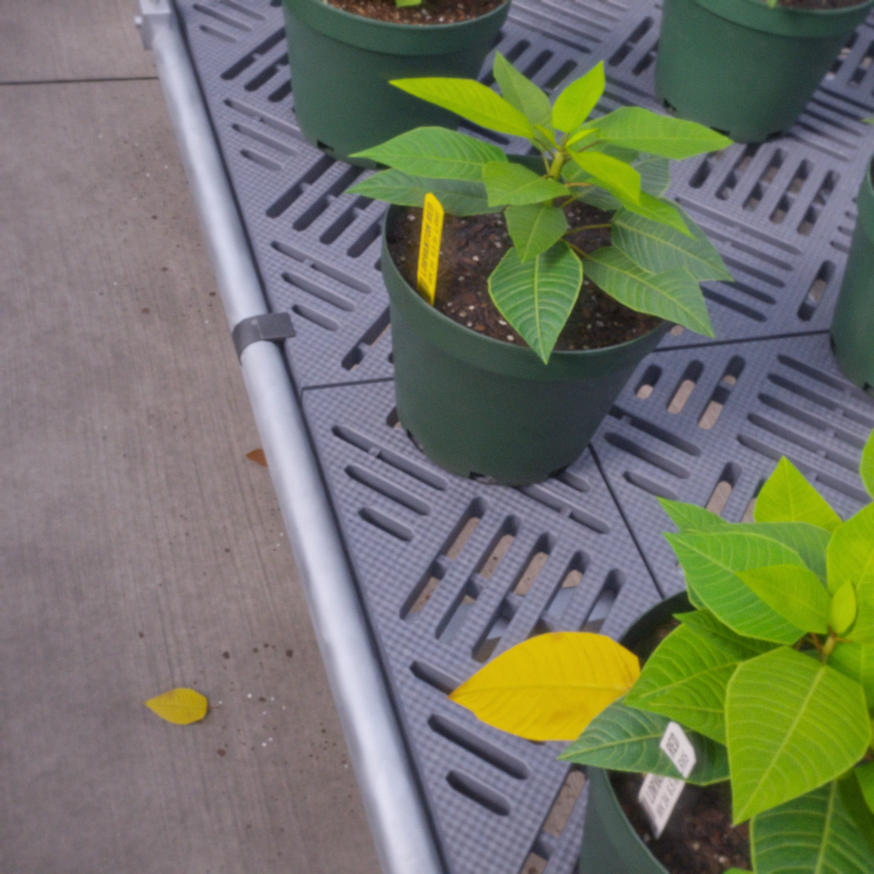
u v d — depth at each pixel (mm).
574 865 610
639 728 482
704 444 809
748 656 450
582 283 717
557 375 665
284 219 896
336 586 698
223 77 1008
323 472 763
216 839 1394
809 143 1065
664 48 1031
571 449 748
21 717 1456
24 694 1475
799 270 943
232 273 854
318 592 698
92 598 1574
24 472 1687
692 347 874
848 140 1072
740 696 409
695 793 514
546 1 1153
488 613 699
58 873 1345
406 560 715
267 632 1578
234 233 881
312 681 1542
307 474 748
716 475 793
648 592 724
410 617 716
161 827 1394
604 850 528
